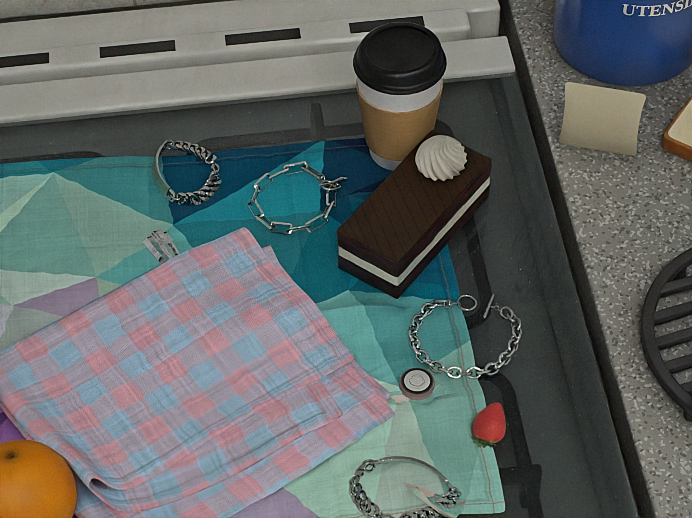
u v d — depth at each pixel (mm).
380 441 1104
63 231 1228
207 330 1146
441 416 1111
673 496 1075
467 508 1071
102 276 1200
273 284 1176
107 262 1208
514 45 1381
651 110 1300
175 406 1117
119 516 1064
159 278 1175
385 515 1064
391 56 1190
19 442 1039
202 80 1323
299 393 1118
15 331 1169
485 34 1396
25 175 1265
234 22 1369
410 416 1111
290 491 1082
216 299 1167
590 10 1274
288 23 1367
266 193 1250
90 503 1067
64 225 1232
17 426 1104
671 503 1072
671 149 1266
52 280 1198
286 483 1073
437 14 1360
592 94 1230
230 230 1225
